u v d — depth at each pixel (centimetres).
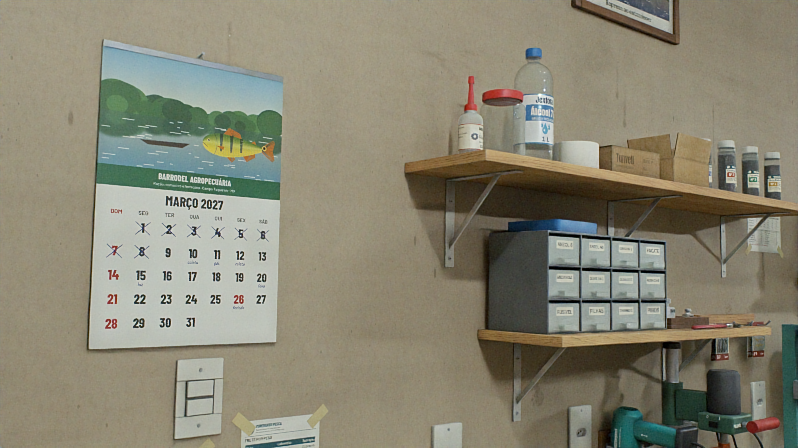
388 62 145.2
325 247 134.3
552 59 175.6
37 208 105.1
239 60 125.5
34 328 104.1
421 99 150.0
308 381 130.8
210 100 121.4
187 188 118.2
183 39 119.6
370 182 141.2
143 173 114.0
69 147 108.1
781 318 239.5
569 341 140.5
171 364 115.9
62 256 106.8
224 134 122.6
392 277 143.3
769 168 211.2
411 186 147.3
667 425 184.3
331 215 135.4
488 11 163.1
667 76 205.4
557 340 140.0
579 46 182.1
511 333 148.9
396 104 146.0
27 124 104.8
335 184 136.3
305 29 133.9
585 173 145.8
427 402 147.2
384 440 140.3
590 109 183.6
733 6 229.9
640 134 196.2
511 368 162.2
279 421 126.9
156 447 113.8
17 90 104.2
